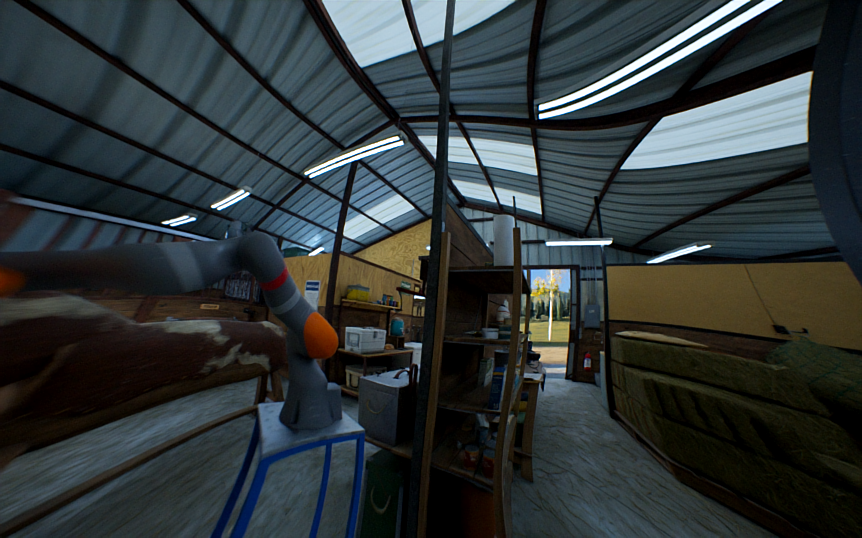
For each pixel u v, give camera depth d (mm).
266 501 1431
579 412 3072
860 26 1313
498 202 6122
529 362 2804
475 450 1085
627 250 4799
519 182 4747
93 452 2093
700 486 2162
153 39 2702
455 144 4328
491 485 967
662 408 2295
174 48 2728
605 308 3304
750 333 2759
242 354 1882
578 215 4774
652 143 2539
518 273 1110
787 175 2736
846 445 2308
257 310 4186
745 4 1067
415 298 7248
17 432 1310
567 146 2969
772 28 1911
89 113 3298
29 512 1479
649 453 2438
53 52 2889
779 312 2745
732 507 2119
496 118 2951
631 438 2615
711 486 2147
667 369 2584
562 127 2499
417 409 1190
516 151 3715
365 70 2942
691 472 2172
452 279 1489
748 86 1975
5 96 3246
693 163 2722
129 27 2691
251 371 1949
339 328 3674
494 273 1300
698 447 2188
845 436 2315
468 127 3602
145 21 2628
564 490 1700
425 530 1049
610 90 1203
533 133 2968
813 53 1915
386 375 1593
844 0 1374
